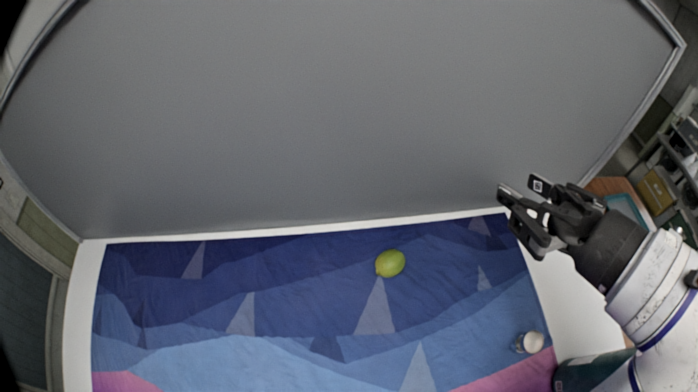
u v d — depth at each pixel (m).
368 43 0.254
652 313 0.102
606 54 0.277
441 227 0.607
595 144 0.492
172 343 0.334
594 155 0.533
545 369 0.412
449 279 0.530
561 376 0.366
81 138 0.168
